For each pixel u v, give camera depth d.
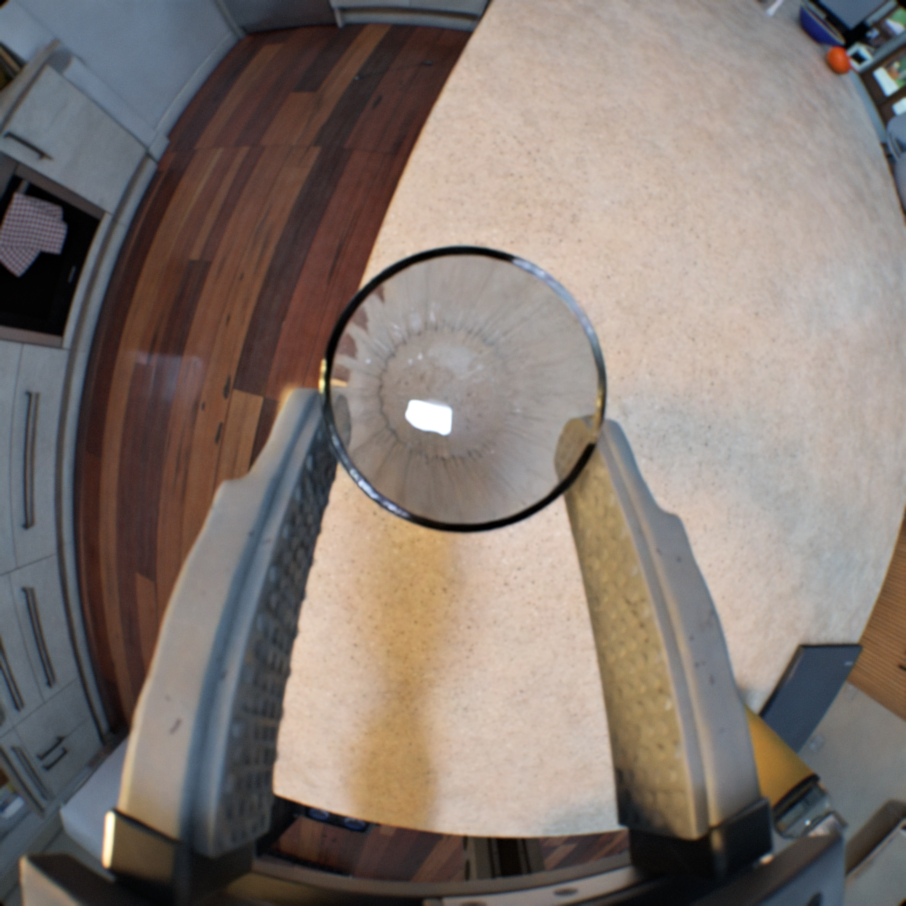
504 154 0.241
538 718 0.287
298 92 1.009
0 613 0.645
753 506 0.273
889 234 0.243
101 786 0.630
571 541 0.271
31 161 0.397
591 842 1.416
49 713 0.799
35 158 0.406
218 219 1.065
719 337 0.258
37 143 0.376
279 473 0.064
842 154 0.230
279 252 1.089
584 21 0.218
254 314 1.108
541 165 0.242
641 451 0.265
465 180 0.243
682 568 0.059
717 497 0.271
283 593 0.058
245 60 0.961
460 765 0.292
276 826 1.067
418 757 0.290
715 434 0.265
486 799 0.299
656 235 0.249
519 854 0.474
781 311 0.256
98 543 1.172
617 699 0.056
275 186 1.060
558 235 0.249
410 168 0.241
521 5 0.215
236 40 0.923
